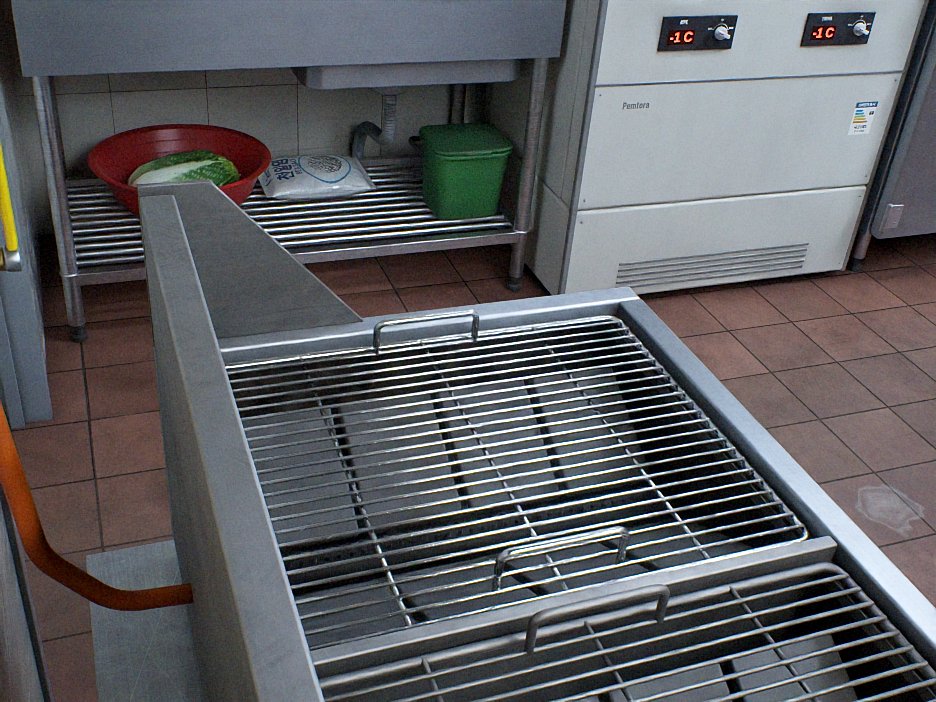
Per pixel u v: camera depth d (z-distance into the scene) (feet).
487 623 2.342
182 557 3.106
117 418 7.356
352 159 9.671
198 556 2.367
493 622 2.346
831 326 9.245
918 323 9.415
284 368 3.272
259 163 8.742
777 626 2.424
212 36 7.165
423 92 10.060
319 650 2.239
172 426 2.706
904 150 9.143
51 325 8.281
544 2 7.875
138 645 3.258
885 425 8.025
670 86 8.170
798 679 2.299
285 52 7.399
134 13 6.911
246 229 3.043
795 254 9.625
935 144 9.193
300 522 3.045
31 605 4.075
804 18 8.261
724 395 3.168
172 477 3.061
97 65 7.007
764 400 8.183
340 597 2.799
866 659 2.361
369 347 3.302
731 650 2.749
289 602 1.645
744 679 2.506
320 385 3.356
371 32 7.537
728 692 2.481
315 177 9.164
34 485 6.710
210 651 2.394
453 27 7.732
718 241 9.212
